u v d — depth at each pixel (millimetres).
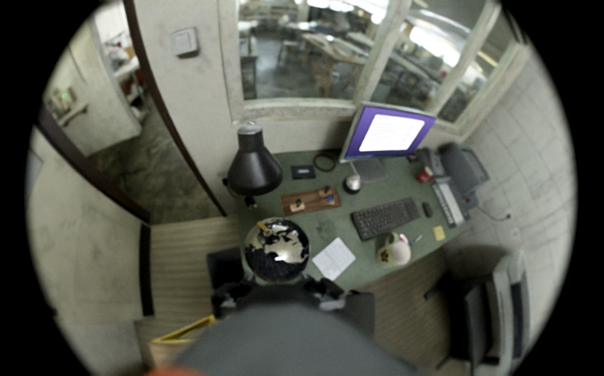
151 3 126
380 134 617
